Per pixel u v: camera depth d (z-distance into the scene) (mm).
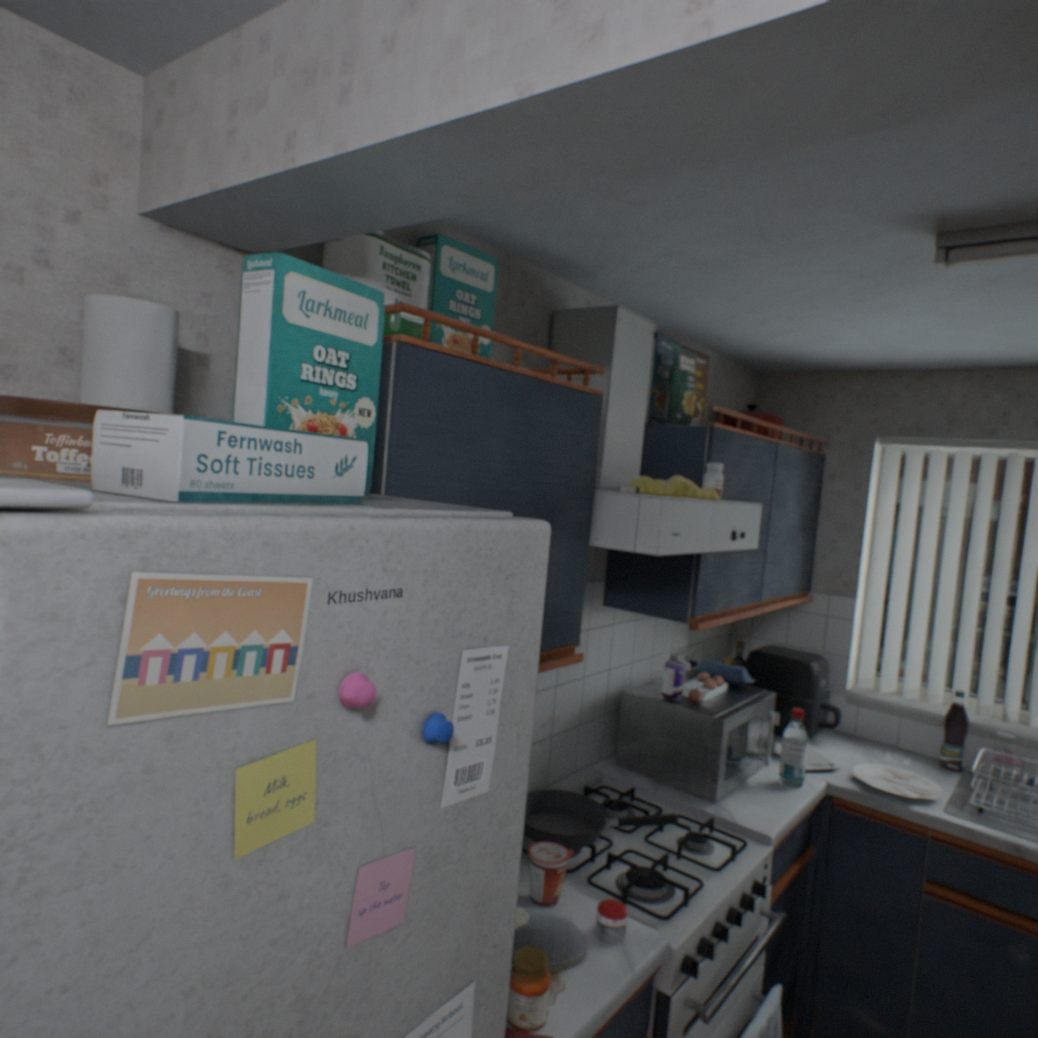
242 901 600
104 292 1095
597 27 621
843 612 2963
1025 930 2124
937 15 514
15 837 464
